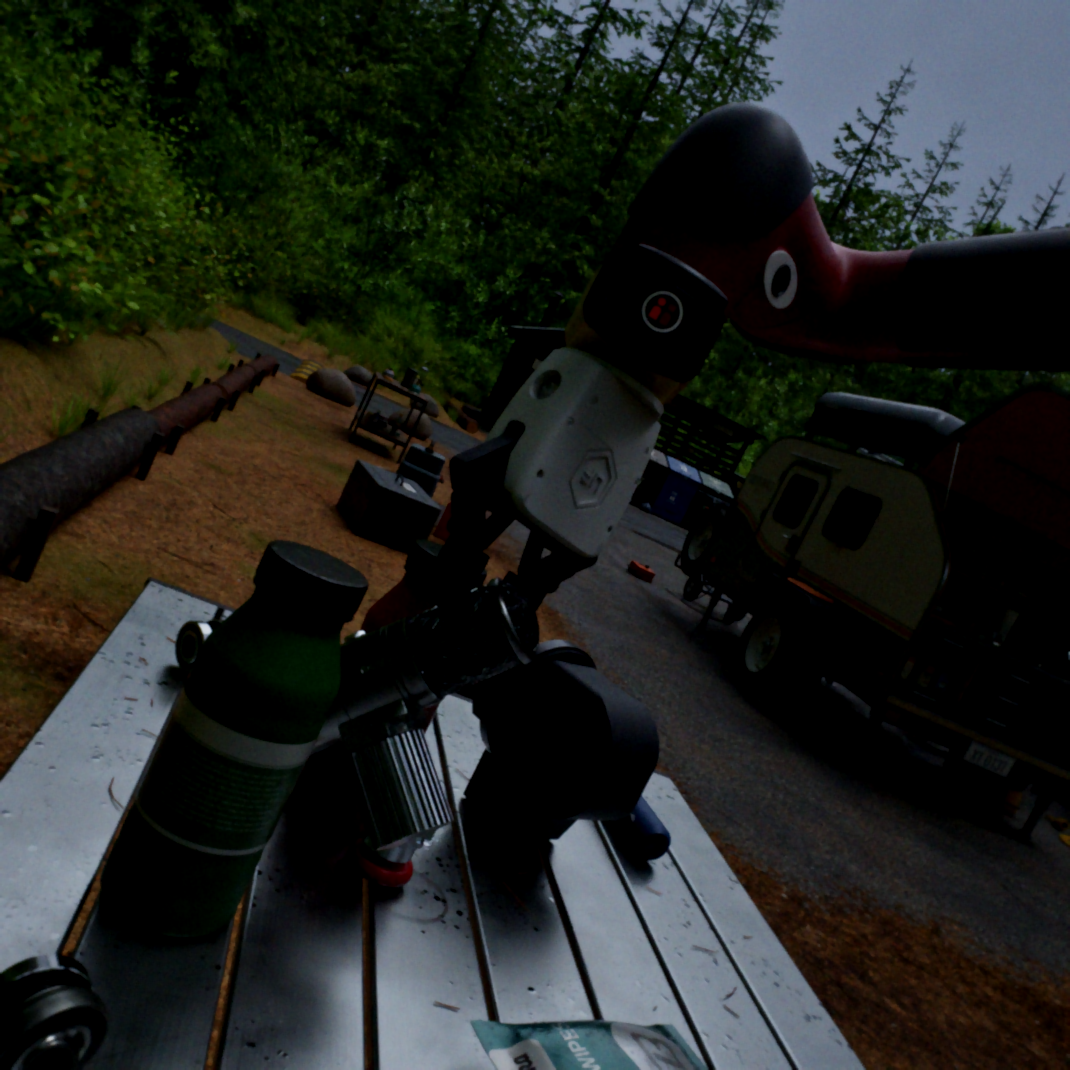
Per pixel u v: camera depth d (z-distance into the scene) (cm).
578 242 2564.0
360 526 522.7
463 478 55.2
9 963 43.8
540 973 62.3
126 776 62.3
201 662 49.3
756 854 333.4
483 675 58.4
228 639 48.8
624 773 74.3
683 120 3331.6
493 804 79.6
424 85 2920.5
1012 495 577.3
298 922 56.1
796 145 59.6
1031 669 531.9
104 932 48.3
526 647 57.4
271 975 50.8
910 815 488.4
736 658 616.1
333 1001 51.1
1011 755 532.4
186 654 81.0
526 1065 49.7
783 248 62.0
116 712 69.5
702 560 782.5
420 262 2616.1
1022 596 581.8
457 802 80.8
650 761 76.2
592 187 2641.9
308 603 48.4
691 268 55.7
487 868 72.4
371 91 2590.0
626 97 3067.6
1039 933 395.6
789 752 499.7
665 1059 53.4
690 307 55.7
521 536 800.1
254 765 48.7
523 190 2674.9
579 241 2541.3
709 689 558.9
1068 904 461.8
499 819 78.8
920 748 694.9
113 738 66.0
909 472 568.2
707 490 1870.5
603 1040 52.3
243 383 809.0
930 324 64.8
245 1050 45.2
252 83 1814.1
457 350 2406.6
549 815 75.4
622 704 76.6
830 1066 67.6
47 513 271.7
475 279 2526.9
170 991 46.6
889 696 511.0
